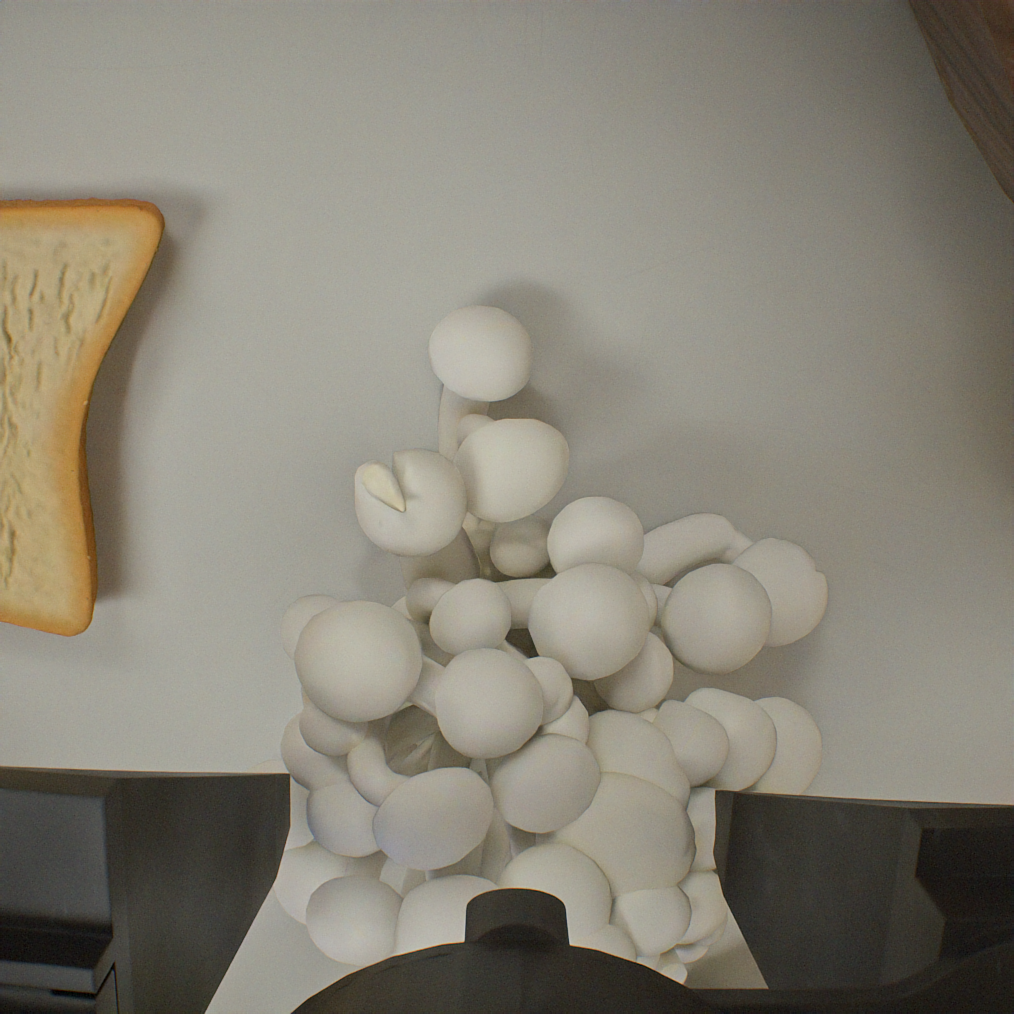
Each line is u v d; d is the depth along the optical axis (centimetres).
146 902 14.5
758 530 26.4
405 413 23.7
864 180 24.3
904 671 28.6
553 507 25.1
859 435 26.2
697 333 24.6
